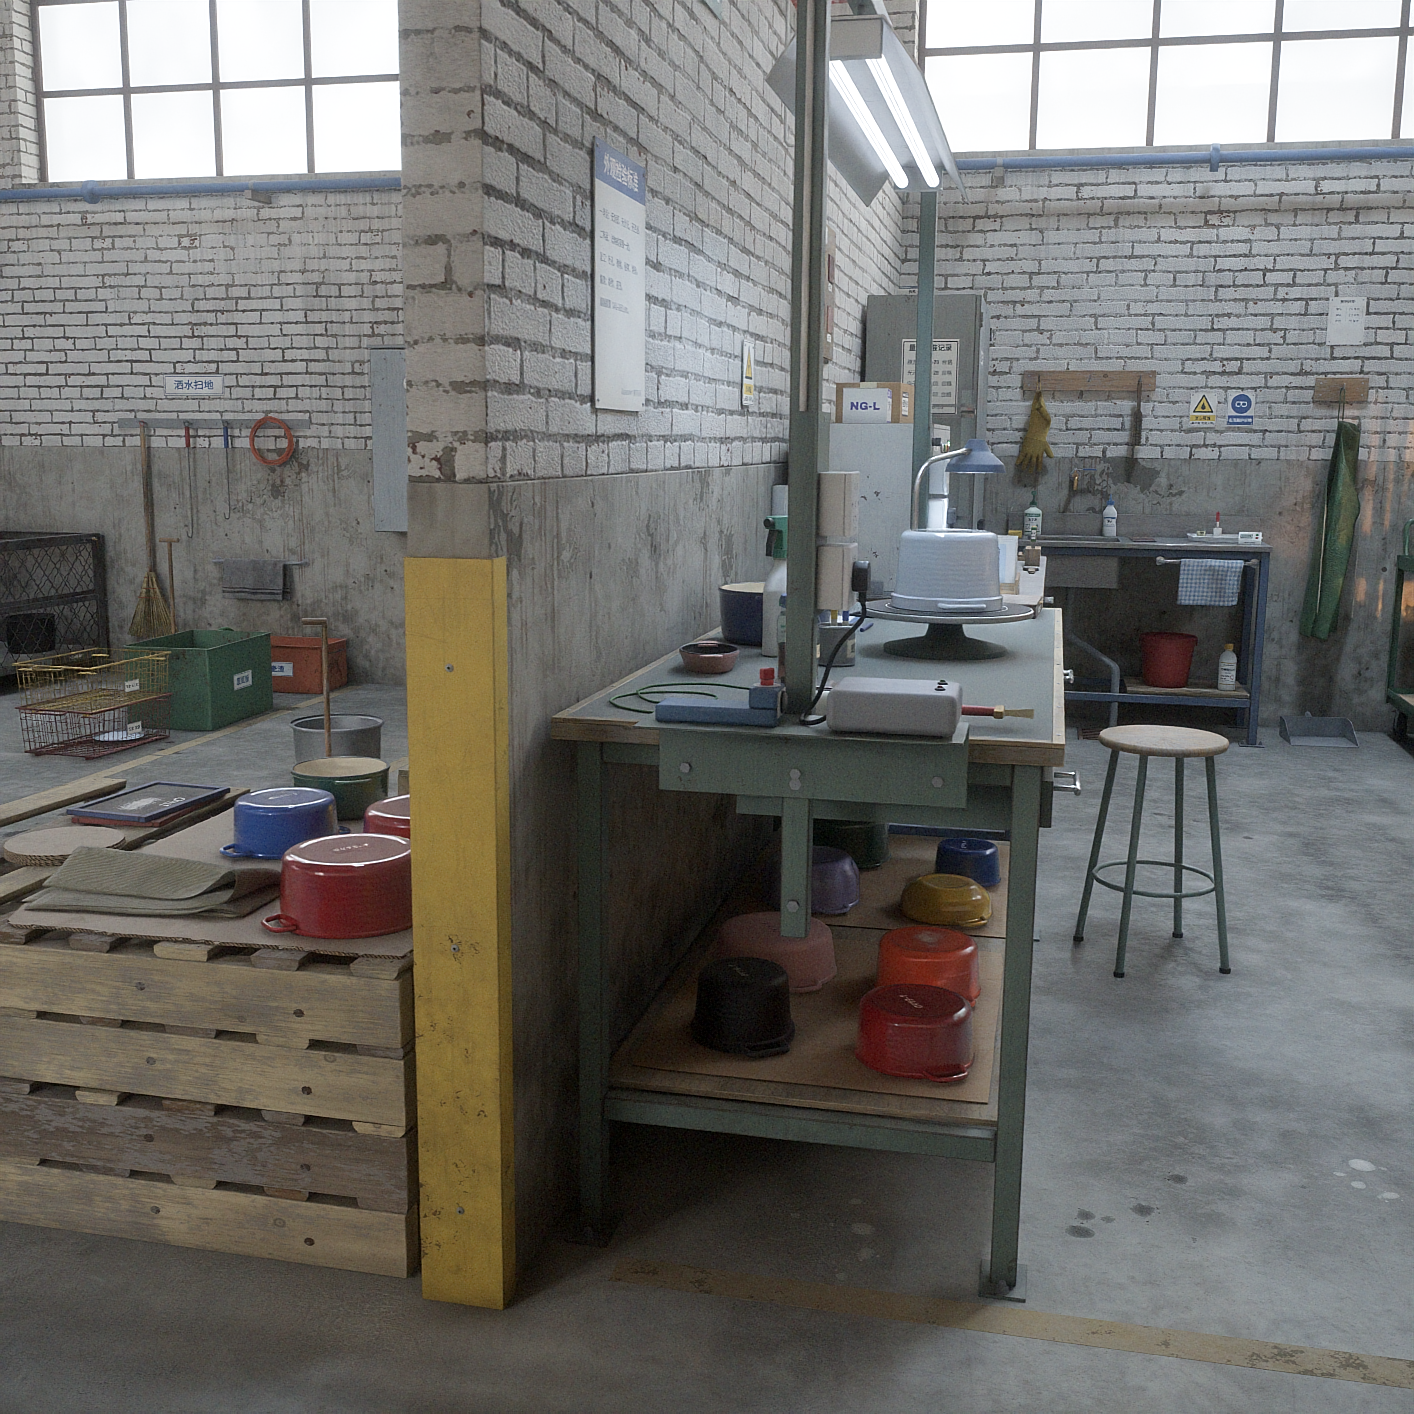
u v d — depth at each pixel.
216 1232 2.354
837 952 3.011
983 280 6.838
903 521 4.033
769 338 3.894
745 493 3.672
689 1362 2.090
